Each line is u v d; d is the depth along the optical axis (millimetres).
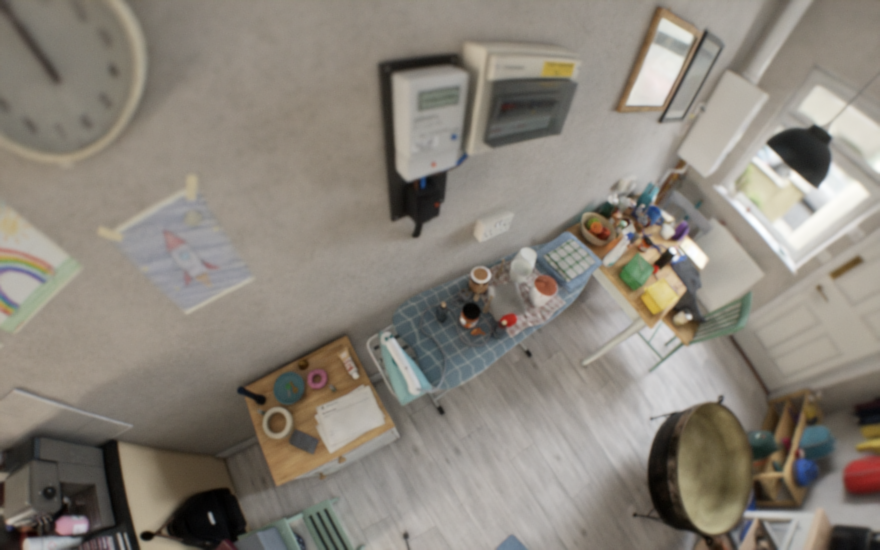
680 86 798
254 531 965
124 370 588
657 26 480
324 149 496
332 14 297
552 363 1836
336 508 1422
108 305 438
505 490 1464
